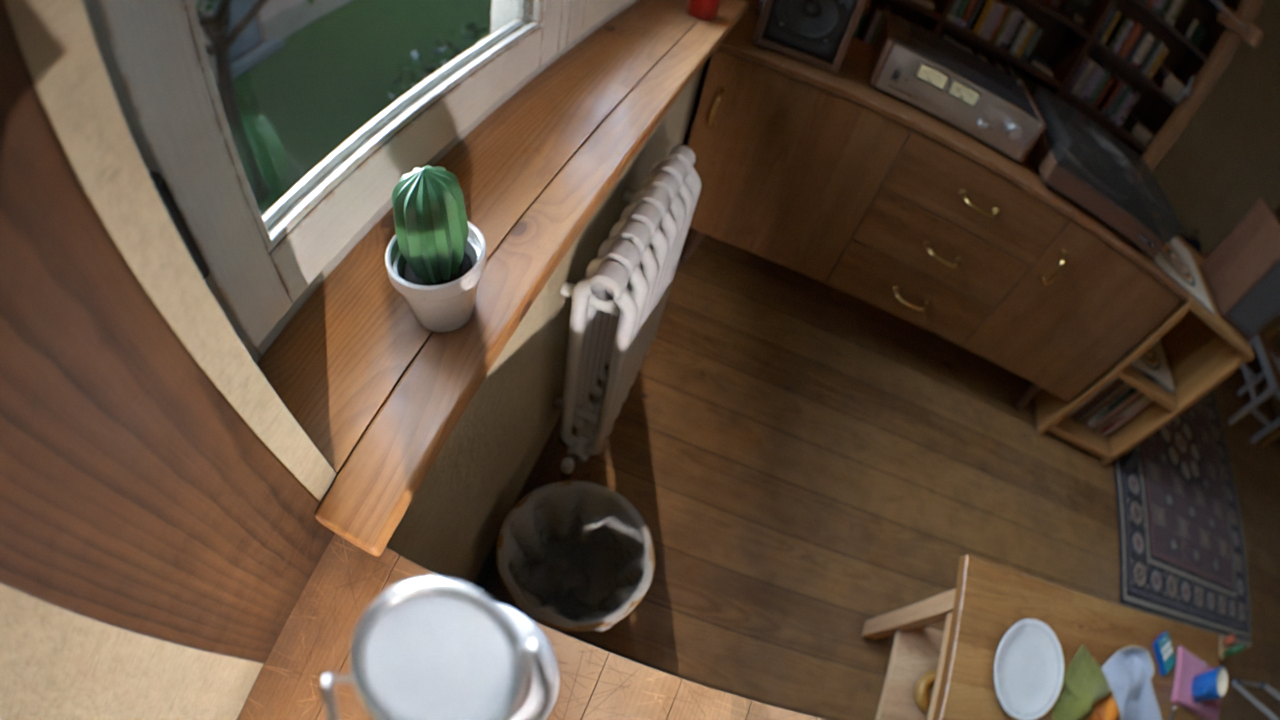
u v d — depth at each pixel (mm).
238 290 331
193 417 219
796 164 1306
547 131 666
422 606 138
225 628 277
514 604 1141
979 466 1537
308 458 344
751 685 1109
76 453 145
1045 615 823
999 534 1410
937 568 1328
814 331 1724
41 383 122
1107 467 1625
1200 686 676
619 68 790
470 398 464
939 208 1231
